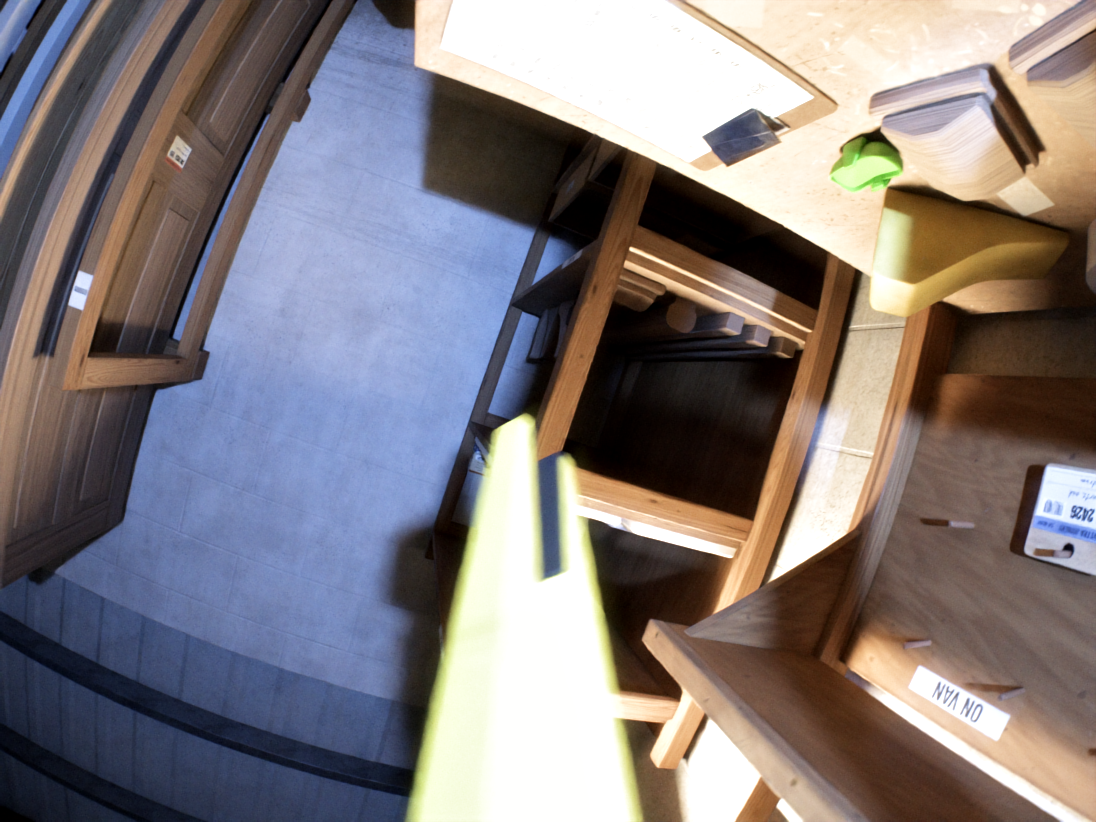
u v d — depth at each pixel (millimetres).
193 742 1856
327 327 1749
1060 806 313
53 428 1024
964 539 557
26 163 804
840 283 957
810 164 515
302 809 1952
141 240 1177
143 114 882
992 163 324
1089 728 306
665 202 1352
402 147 1768
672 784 958
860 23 304
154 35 846
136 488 1626
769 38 362
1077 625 371
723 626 645
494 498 110
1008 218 419
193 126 1189
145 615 1639
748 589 944
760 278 1309
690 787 905
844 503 849
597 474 902
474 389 1856
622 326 1248
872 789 333
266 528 1731
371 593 1812
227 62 1191
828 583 677
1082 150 286
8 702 1633
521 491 110
